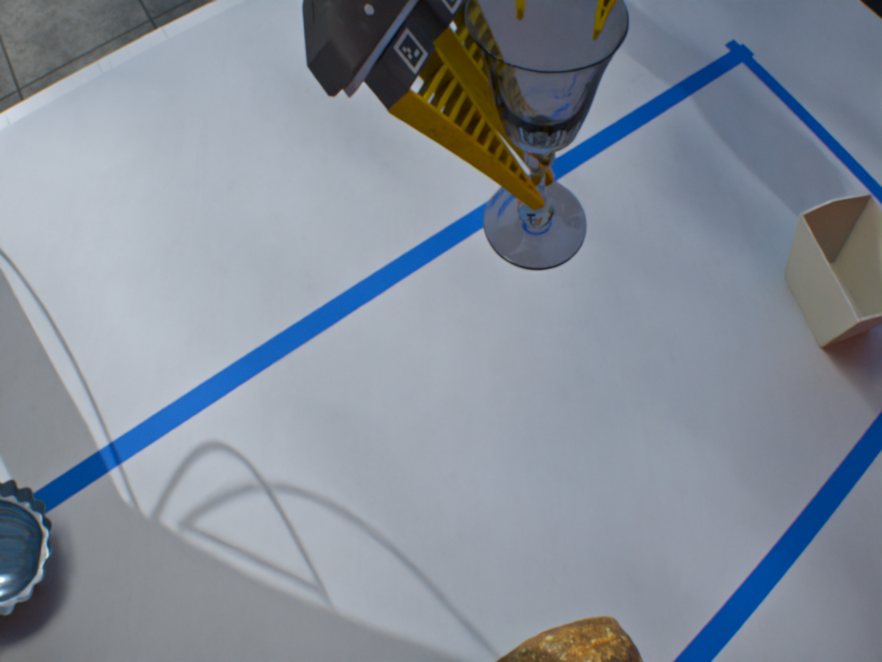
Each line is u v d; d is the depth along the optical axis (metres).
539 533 0.651
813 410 0.714
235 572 0.626
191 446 0.681
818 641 0.603
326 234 0.800
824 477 0.679
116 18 2.052
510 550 0.643
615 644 0.541
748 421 0.707
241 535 0.642
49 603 0.605
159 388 0.708
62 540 0.632
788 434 0.700
